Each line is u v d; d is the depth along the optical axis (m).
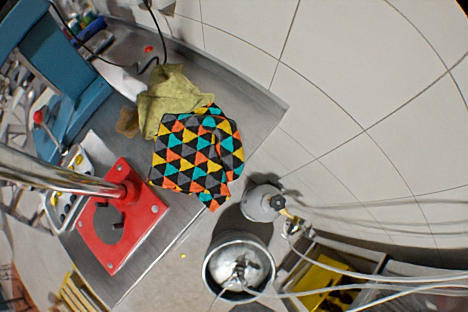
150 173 0.345
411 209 0.244
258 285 0.788
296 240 1.138
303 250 1.121
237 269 0.739
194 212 0.343
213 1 0.224
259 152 0.708
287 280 0.881
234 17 0.238
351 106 0.233
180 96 0.349
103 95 0.382
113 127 0.380
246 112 0.397
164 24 0.369
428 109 0.112
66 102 0.356
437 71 0.068
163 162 0.347
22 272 0.738
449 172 0.114
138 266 0.308
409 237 0.295
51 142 0.324
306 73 0.252
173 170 0.351
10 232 0.865
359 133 0.260
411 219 0.257
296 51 0.227
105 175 0.351
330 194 0.529
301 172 0.571
